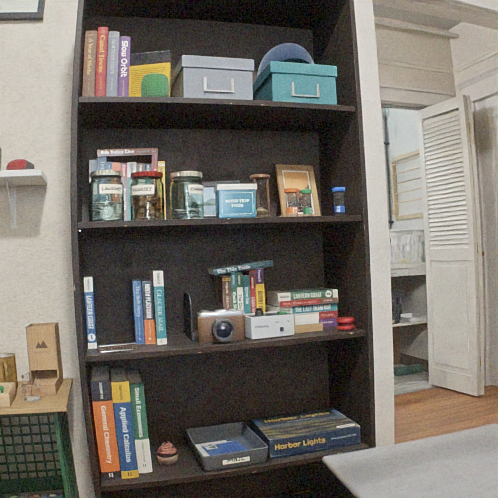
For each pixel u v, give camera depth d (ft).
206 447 4.965
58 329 4.684
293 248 5.687
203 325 4.569
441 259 11.909
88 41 4.380
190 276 5.294
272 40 5.653
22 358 4.812
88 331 4.381
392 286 14.947
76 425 4.977
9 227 4.801
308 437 4.808
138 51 5.134
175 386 5.208
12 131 4.815
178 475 4.337
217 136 5.420
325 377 5.786
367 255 4.907
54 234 4.963
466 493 0.810
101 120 4.696
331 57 5.384
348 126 5.104
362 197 4.906
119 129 5.065
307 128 5.587
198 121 5.038
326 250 5.728
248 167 5.531
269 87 4.769
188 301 4.787
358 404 5.124
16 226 4.827
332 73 4.855
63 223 4.997
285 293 5.166
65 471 3.930
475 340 10.979
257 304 5.123
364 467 0.964
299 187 5.434
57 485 4.548
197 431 5.184
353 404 5.230
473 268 10.996
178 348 4.344
